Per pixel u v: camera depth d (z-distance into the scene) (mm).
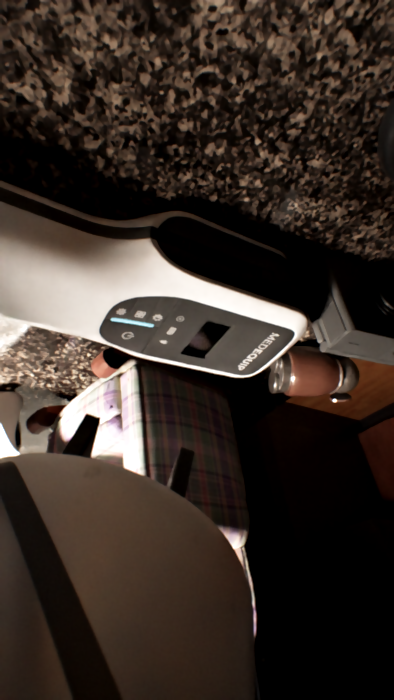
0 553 68
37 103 174
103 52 163
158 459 252
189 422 288
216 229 217
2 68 164
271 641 1622
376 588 1700
